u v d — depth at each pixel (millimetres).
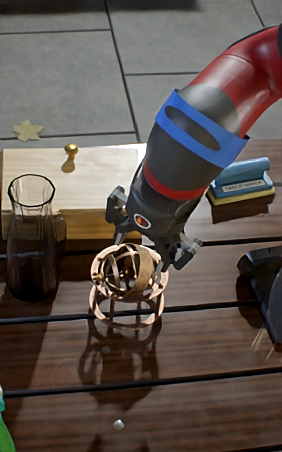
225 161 937
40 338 1279
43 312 1313
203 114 906
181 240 1118
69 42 3128
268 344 1302
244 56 971
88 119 2826
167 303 1344
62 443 1158
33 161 1443
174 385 1239
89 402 1208
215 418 1204
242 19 3329
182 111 910
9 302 1322
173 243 1156
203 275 1390
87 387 1228
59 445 1155
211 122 902
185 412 1208
